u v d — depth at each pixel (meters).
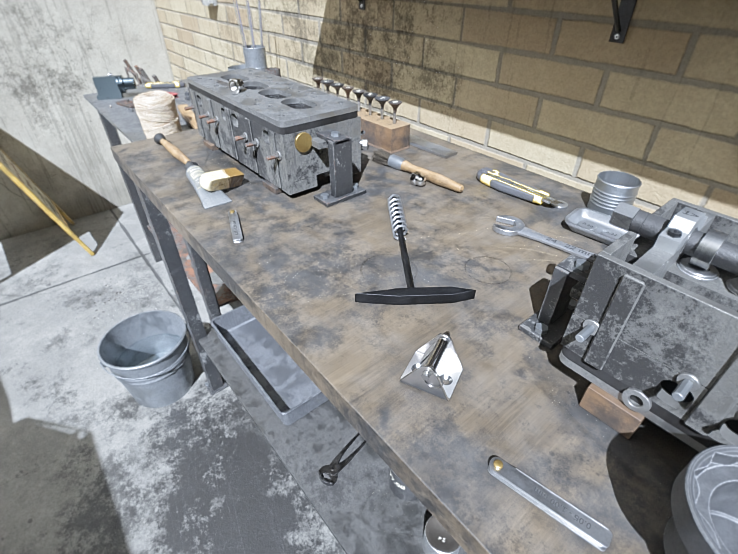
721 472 0.282
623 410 0.376
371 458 1.018
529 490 0.339
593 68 0.727
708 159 0.652
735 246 0.335
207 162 0.896
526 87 0.834
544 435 0.388
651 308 0.327
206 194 0.747
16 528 1.120
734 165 0.630
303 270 0.590
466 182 0.824
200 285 1.426
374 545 0.866
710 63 0.605
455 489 0.348
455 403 0.415
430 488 0.348
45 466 1.259
